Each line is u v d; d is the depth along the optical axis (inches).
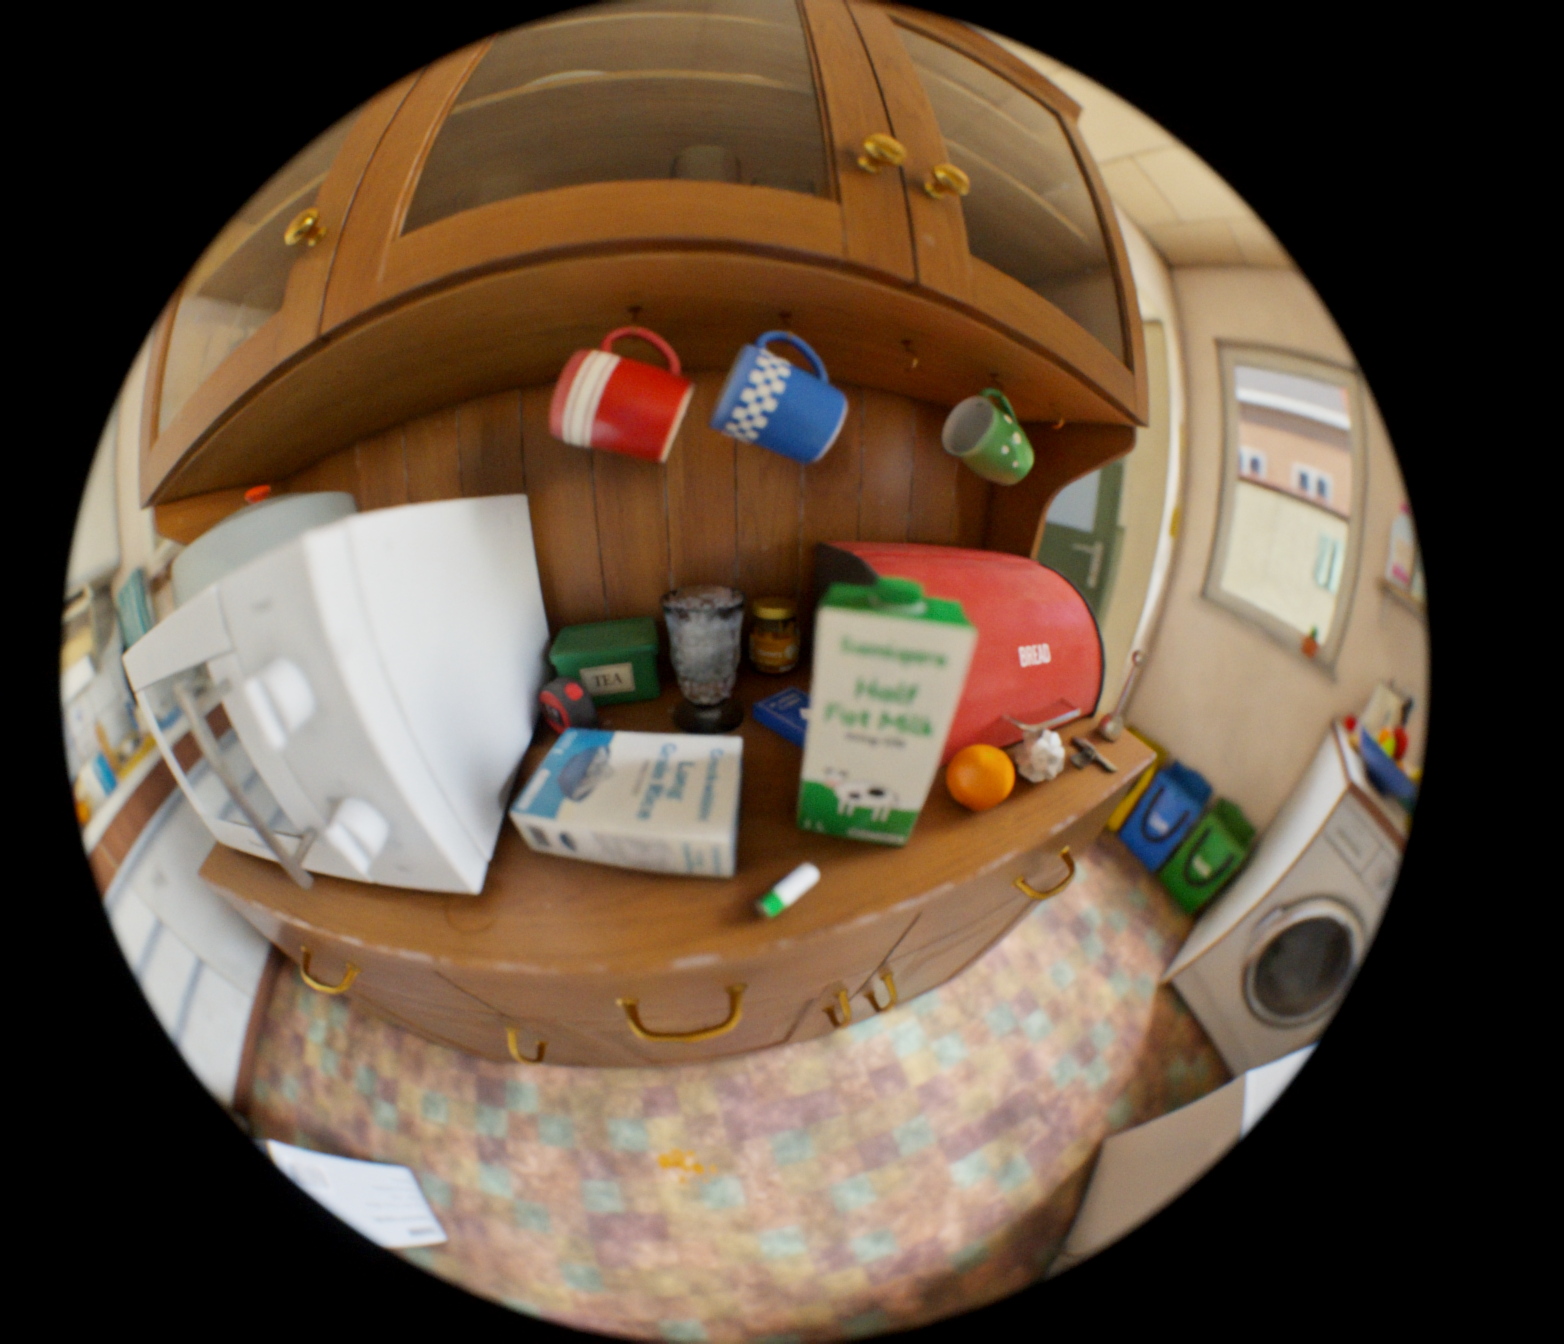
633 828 9.25
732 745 12.50
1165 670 38.14
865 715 8.96
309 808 5.39
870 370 14.42
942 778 13.23
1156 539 30.78
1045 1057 16.71
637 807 9.94
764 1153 14.30
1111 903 30.40
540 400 14.34
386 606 5.94
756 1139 15.70
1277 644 16.14
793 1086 20.72
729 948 7.91
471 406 13.32
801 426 10.05
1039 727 12.20
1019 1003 23.71
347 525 4.46
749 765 14.40
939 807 11.92
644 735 12.96
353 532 4.63
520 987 7.93
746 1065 22.95
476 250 3.65
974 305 6.56
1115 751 13.18
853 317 8.99
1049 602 15.10
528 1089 17.11
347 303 2.80
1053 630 14.40
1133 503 33.08
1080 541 53.09
